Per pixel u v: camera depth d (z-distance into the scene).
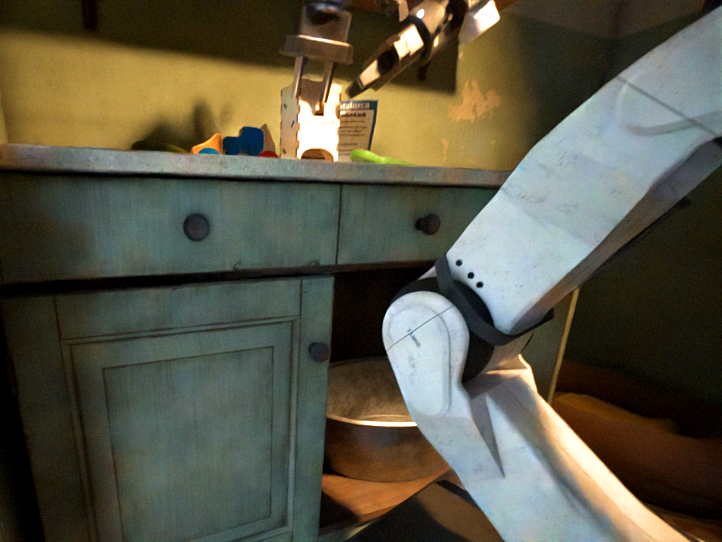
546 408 0.488
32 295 0.464
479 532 0.619
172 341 0.546
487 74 1.139
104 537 0.591
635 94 0.294
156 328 0.526
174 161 0.464
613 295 1.356
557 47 1.206
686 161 0.379
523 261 0.406
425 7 0.663
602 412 1.204
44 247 0.452
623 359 1.347
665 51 0.284
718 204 1.104
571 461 0.439
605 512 0.405
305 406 0.656
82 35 0.769
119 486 0.571
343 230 0.591
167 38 0.823
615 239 0.373
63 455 0.526
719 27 0.257
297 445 0.672
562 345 0.914
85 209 0.457
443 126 1.132
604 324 1.389
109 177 0.457
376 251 0.623
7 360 0.464
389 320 0.508
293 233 0.562
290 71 0.933
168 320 0.529
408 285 0.509
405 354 0.486
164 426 0.571
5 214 0.430
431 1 0.664
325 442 0.924
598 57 1.279
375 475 0.904
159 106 0.852
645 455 0.917
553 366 0.932
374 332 1.227
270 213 0.541
